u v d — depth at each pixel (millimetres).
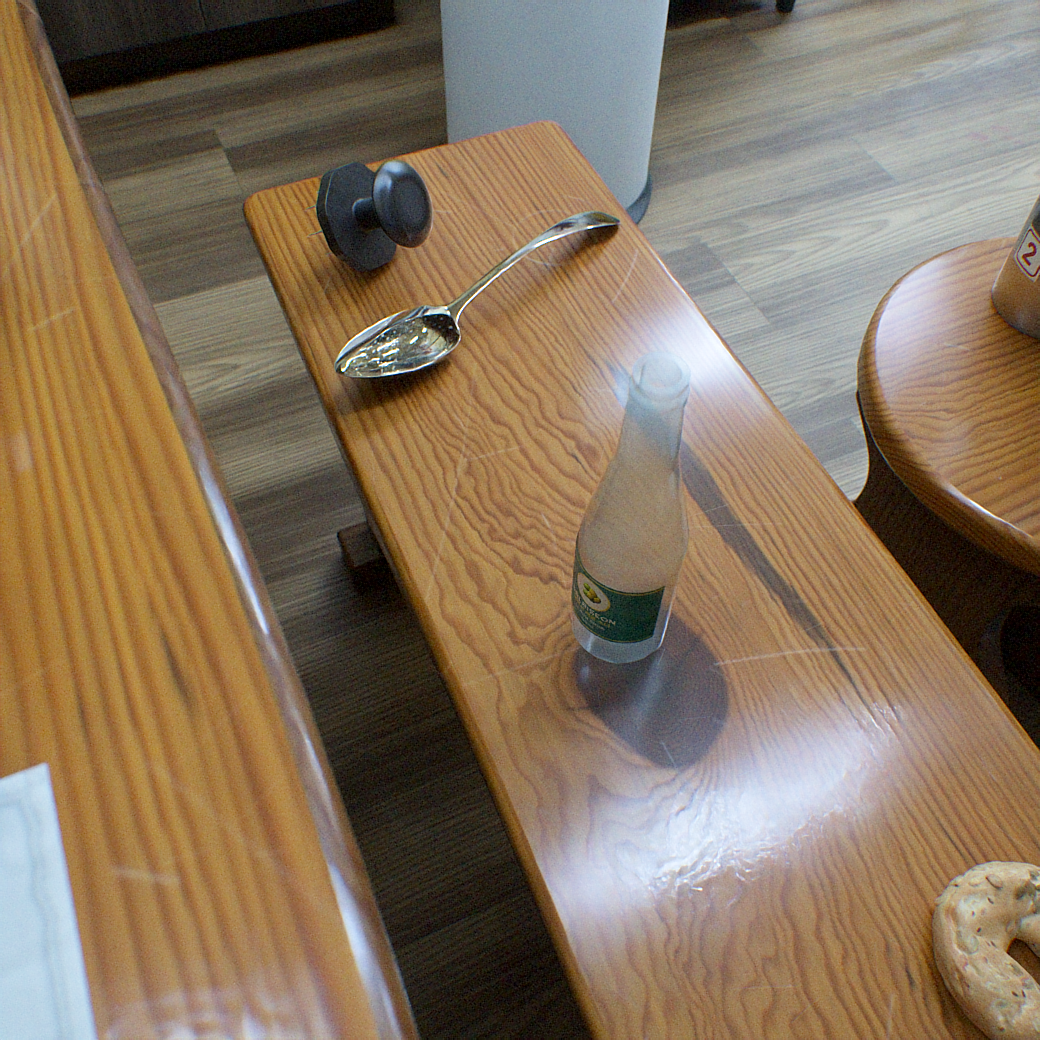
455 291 818
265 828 254
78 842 251
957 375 743
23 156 410
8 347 349
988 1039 508
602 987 520
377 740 1041
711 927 538
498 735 599
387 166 765
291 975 234
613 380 764
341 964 235
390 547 678
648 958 528
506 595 654
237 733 268
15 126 422
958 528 691
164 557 300
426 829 989
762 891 548
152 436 326
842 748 596
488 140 936
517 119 1341
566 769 587
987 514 671
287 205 879
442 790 1011
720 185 1572
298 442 1268
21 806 255
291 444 1266
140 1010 229
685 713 608
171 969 234
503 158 920
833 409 1308
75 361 345
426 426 736
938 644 637
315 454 1257
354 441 727
